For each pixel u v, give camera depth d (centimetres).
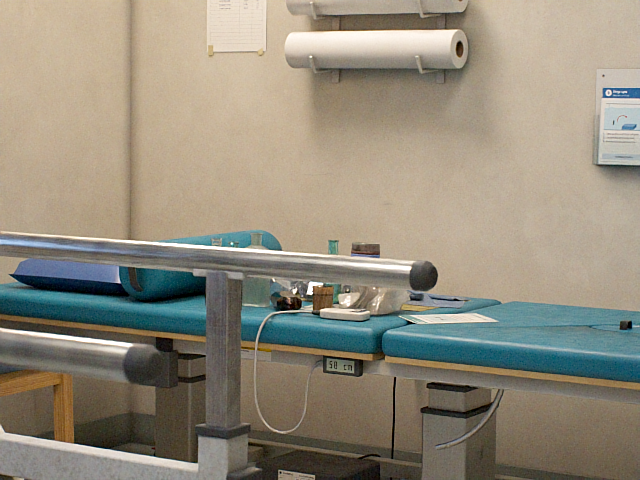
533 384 353.0
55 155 480.0
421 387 459.4
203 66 492.5
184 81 496.7
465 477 386.8
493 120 441.9
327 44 453.8
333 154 469.9
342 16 465.2
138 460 245.4
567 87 429.7
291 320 381.0
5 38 459.4
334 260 224.7
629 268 423.8
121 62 503.3
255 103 483.2
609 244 426.3
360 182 465.7
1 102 459.5
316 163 473.2
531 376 348.4
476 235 447.0
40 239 253.2
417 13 452.2
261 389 489.0
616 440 428.9
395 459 465.2
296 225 478.3
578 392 347.5
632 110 418.9
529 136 436.5
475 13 442.6
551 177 433.9
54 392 407.4
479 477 393.0
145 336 409.6
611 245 426.0
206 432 236.5
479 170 445.2
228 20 486.2
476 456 391.0
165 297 413.4
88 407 499.0
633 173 421.5
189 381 427.9
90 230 495.3
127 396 514.9
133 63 506.8
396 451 464.8
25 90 467.6
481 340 354.0
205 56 491.8
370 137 462.9
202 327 393.0
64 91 481.8
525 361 347.6
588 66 426.1
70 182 486.3
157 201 505.3
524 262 439.8
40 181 475.1
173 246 239.9
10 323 434.0
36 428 479.5
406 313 394.3
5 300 427.0
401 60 442.6
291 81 475.9
